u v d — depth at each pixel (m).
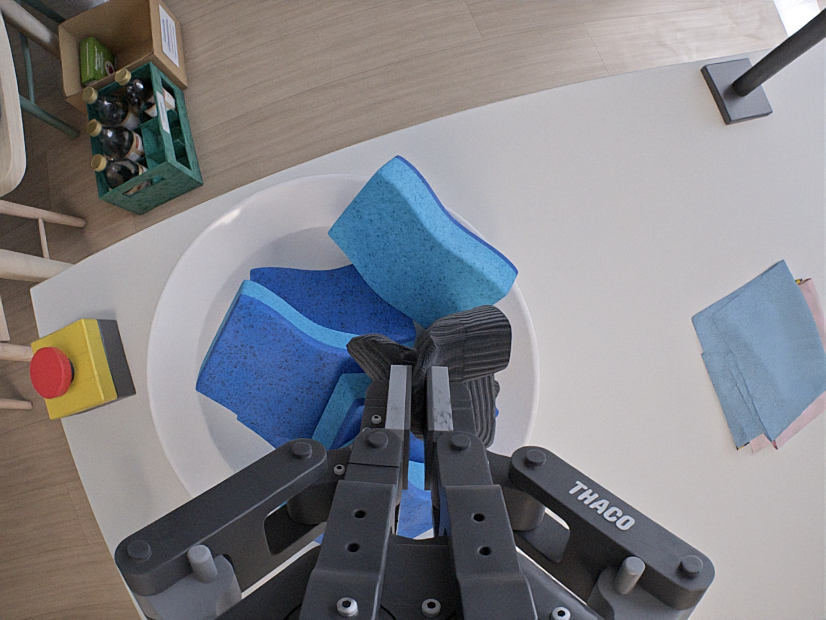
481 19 1.182
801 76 0.391
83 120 1.204
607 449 0.389
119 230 1.192
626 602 0.089
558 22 1.177
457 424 0.143
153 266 0.401
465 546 0.091
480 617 0.073
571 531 0.107
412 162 0.398
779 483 0.384
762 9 1.165
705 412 0.388
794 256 0.388
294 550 0.119
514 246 0.394
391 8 1.188
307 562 0.092
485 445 0.207
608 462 0.389
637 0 1.174
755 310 0.382
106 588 1.173
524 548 0.122
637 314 0.391
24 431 1.188
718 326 0.384
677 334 0.390
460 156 0.397
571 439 0.390
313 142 1.184
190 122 1.193
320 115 1.185
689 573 0.085
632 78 0.395
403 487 0.143
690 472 0.387
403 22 1.186
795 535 0.382
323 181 0.319
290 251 0.357
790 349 0.374
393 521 0.110
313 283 0.330
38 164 1.205
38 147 1.207
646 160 0.393
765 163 0.391
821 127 0.390
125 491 0.398
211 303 0.341
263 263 0.354
